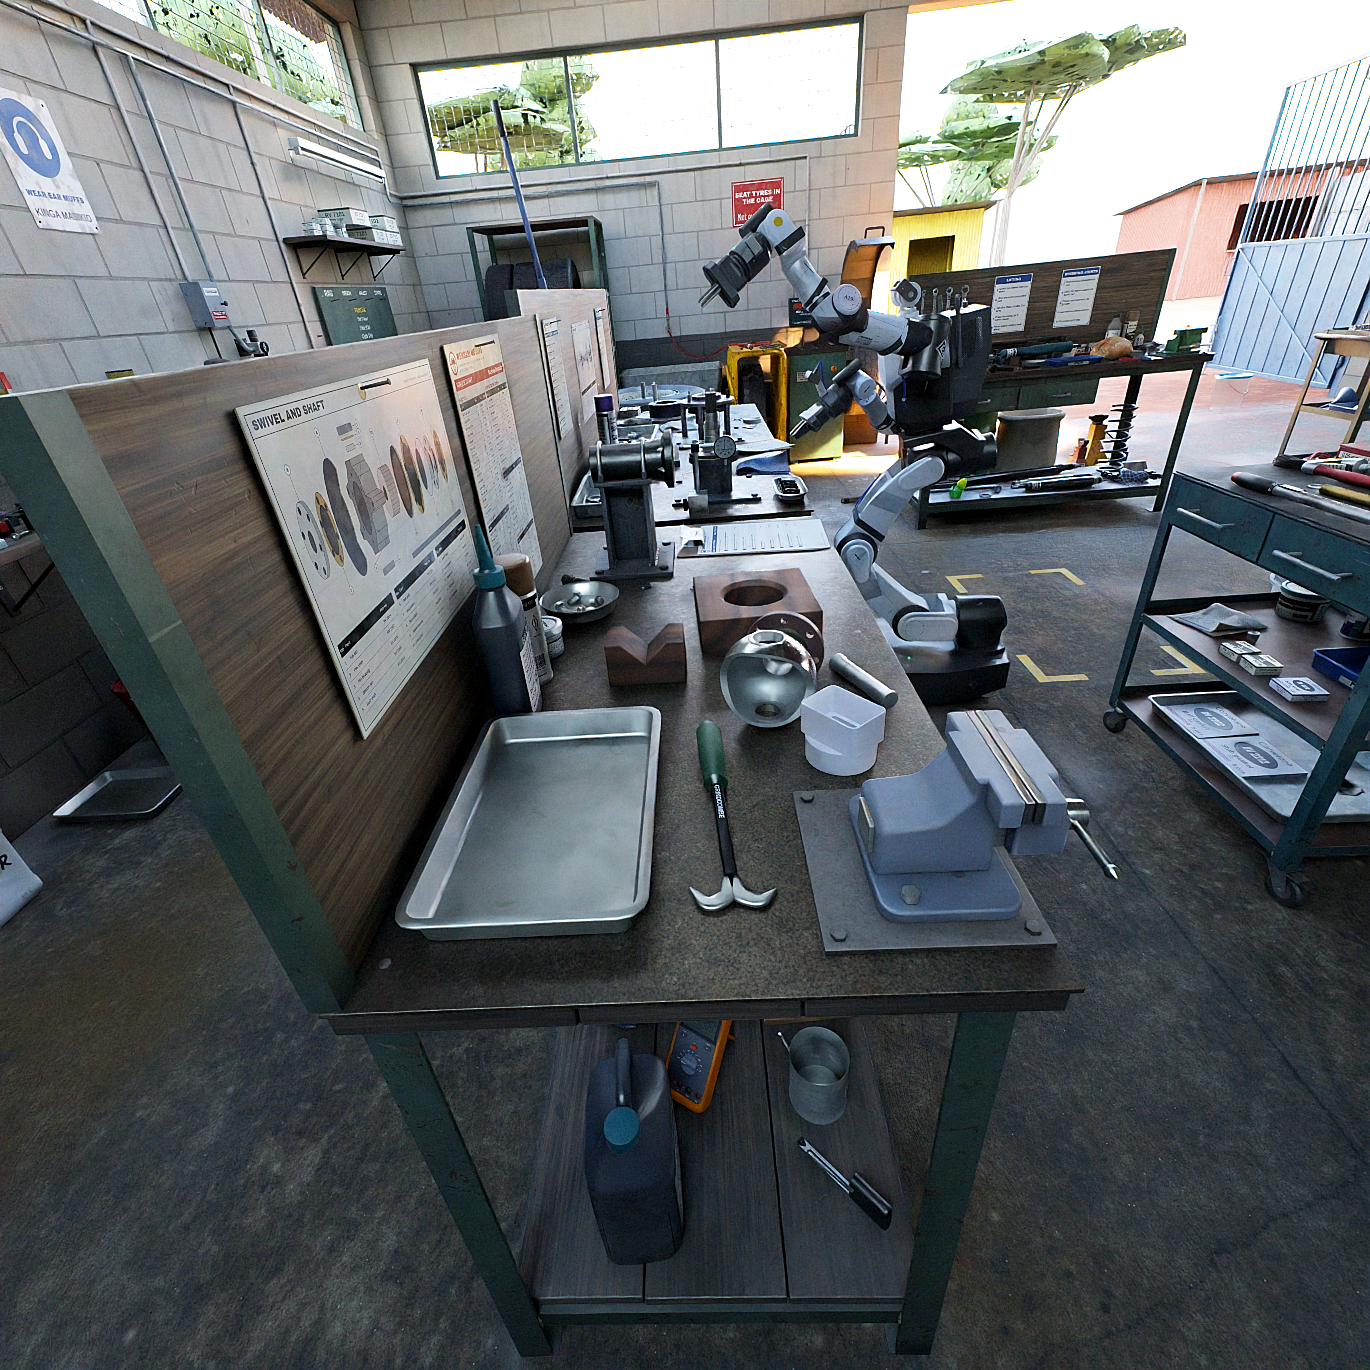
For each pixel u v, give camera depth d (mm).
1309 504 1524
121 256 2823
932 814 632
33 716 2338
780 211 1737
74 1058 1557
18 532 2048
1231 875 1739
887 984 576
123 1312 1151
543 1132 1179
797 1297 967
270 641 532
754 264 1771
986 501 4135
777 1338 1051
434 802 816
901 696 962
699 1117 1179
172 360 3049
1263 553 1596
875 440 6458
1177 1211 1152
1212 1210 1150
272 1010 1618
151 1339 1117
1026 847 633
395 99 5283
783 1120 1165
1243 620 1899
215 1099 1445
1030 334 4163
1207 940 1584
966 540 3982
